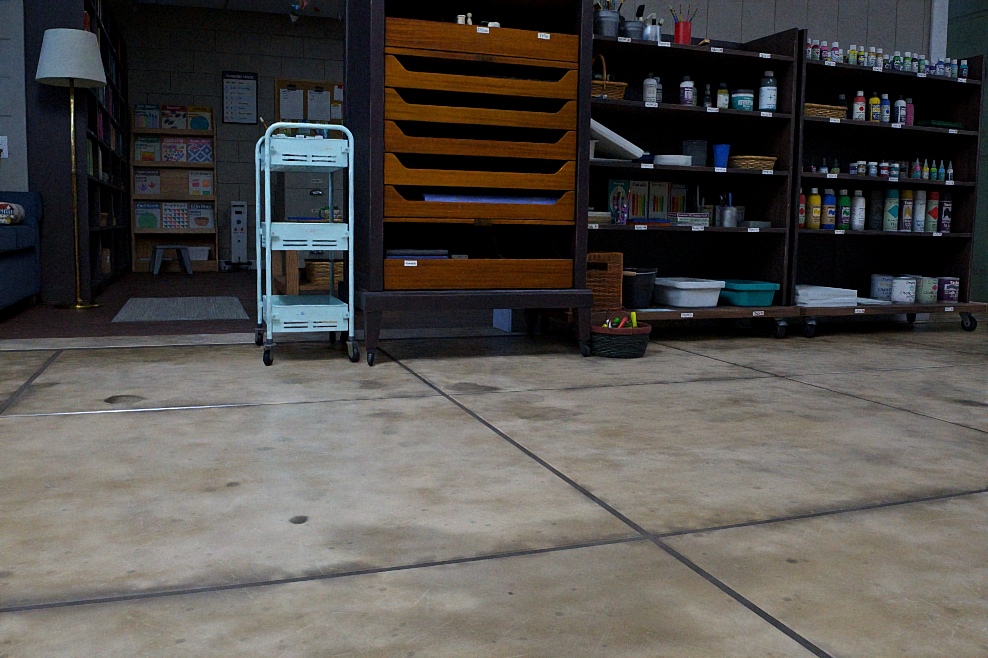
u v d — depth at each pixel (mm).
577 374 2687
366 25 2765
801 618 1016
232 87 7877
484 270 2904
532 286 2971
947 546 1250
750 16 3933
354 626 983
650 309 3450
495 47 2821
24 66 4398
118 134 6703
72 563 1136
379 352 3070
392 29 2699
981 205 5564
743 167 3624
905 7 4236
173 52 7672
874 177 3804
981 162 5550
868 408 2235
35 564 1128
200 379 2489
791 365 2929
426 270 2835
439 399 2272
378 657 912
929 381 2652
